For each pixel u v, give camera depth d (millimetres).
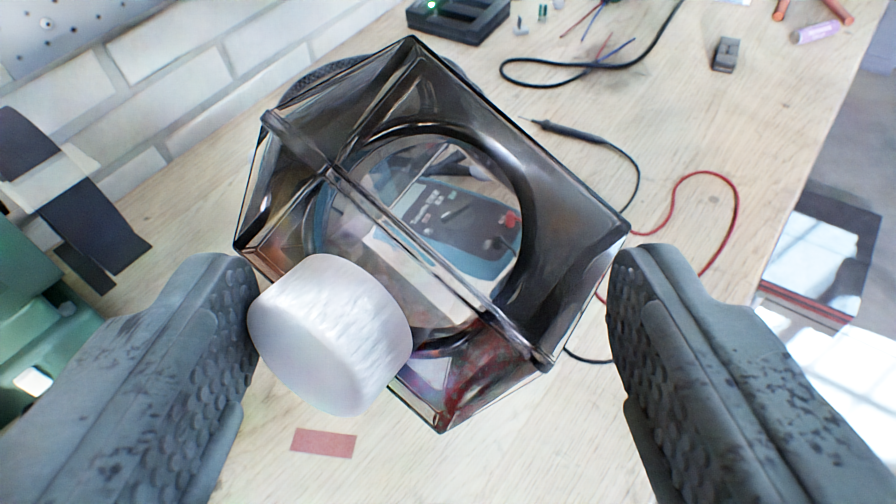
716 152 577
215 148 642
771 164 560
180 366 81
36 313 429
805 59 667
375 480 392
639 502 370
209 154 635
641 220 526
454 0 793
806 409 67
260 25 669
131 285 521
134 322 87
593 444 397
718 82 651
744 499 60
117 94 568
